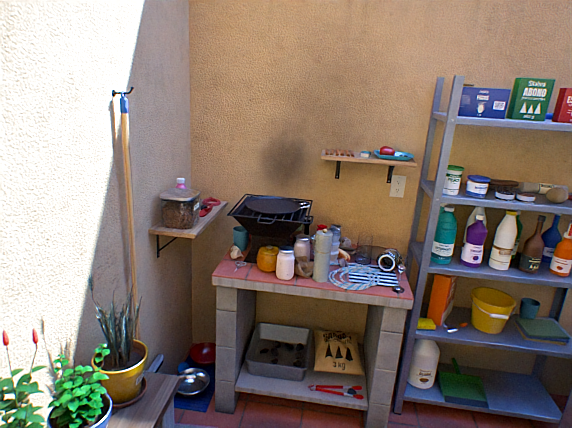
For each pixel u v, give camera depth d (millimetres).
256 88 2031
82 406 1085
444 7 1813
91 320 1387
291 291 1737
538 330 1970
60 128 1136
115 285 1525
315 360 2099
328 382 2054
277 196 2188
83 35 1196
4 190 963
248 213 1983
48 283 1150
